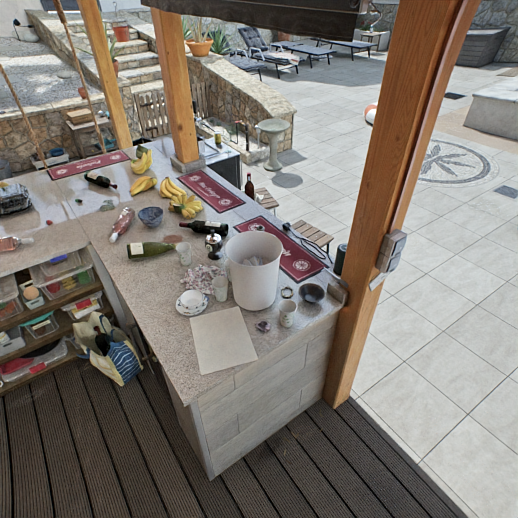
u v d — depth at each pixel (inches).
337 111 251.17
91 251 84.45
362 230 54.60
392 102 42.46
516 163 181.53
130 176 105.52
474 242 134.44
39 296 88.63
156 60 272.64
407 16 37.50
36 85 221.62
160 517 71.36
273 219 85.95
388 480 75.03
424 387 90.59
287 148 204.21
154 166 110.29
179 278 70.76
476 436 81.37
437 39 36.26
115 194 97.53
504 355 97.03
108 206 92.24
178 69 91.02
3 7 306.67
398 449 79.55
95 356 85.06
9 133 181.84
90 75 222.45
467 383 91.08
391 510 71.19
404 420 84.40
